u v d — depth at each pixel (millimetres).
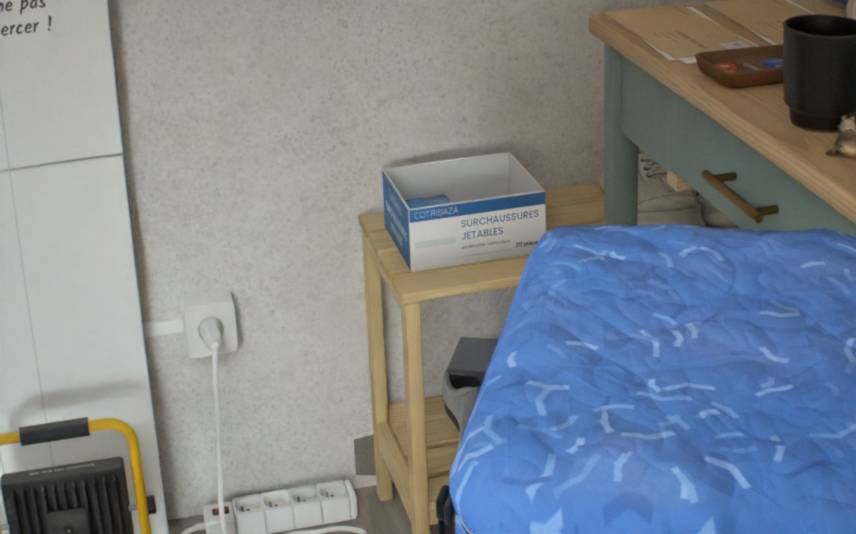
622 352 667
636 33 1635
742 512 547
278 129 2106
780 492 551
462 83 2155
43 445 2108
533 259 774
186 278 2147
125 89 2025
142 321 2152
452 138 2181
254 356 2219
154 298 2144
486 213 1954
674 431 593
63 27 1909
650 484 561
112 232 2026
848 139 1244
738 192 1438
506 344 686
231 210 2129
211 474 2269
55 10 1898
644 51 1587
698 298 716
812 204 1281
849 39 1263
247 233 2148
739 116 1364
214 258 2148
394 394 2305
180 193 2100
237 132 2091
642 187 2030
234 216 2134
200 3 2012
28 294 2024
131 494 2174
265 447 2278
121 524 1973
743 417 605
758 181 1388
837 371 633
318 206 2163
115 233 2028
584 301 711
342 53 2091
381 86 2124
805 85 1290
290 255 2178
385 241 2059
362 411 2300
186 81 2045
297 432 2283
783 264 737
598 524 559
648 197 1997
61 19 1904
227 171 2107
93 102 1955
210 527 2202
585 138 2238
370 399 2297
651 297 720
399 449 2178
